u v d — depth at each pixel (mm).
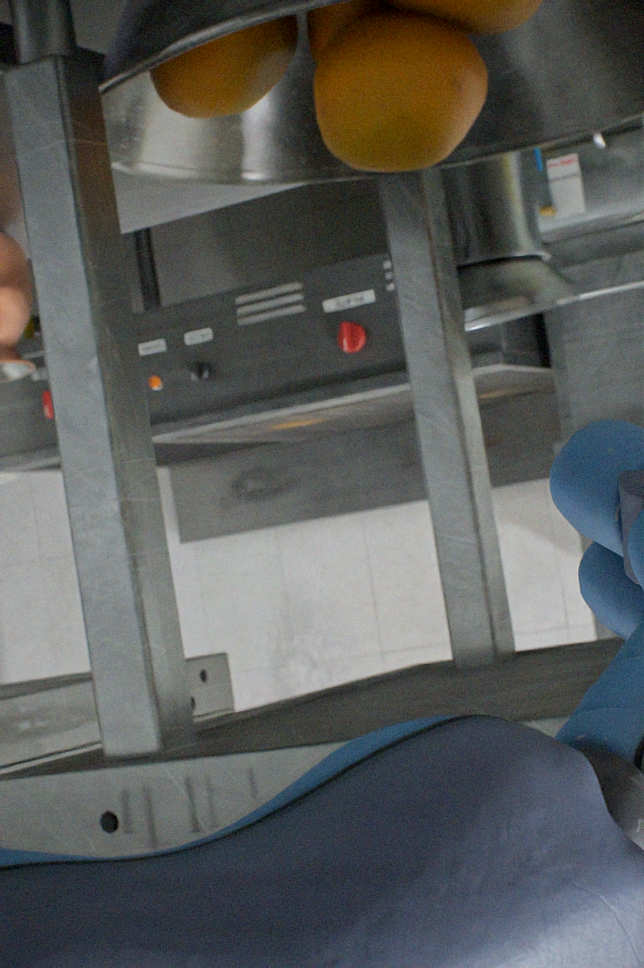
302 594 3896
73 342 724
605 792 165
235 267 3945
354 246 3817
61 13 735
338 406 3160
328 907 149
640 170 2873
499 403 3627
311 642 3889
